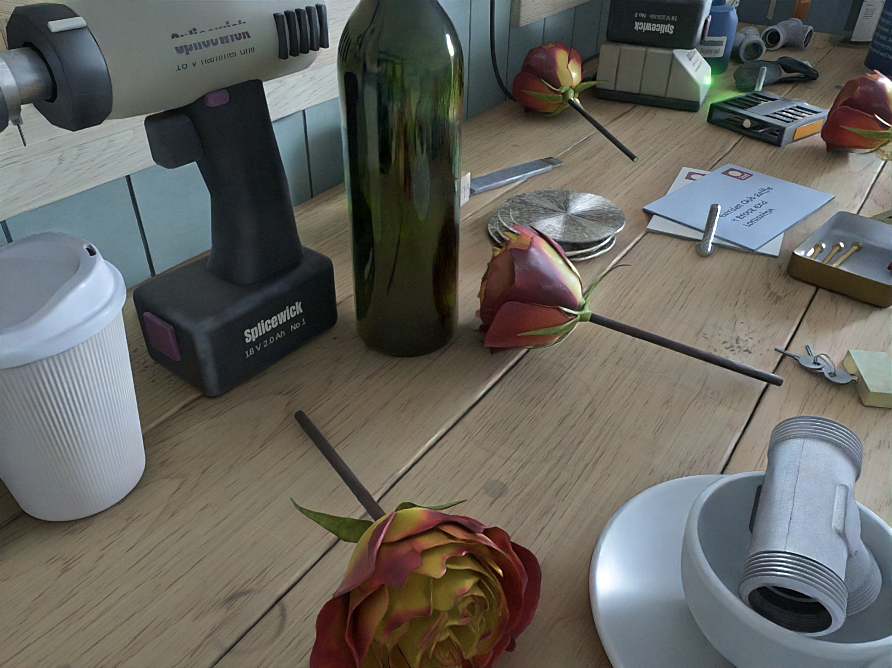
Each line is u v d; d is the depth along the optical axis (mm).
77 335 323
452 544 280
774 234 650
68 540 377
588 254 623
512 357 508
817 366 492
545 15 964
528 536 381
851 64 1121
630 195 729
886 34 1034
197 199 606
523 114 925
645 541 363
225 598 350
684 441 441
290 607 346
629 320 547
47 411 336
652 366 501
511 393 476
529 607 318
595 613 322
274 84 618
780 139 832
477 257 623
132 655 326
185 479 411
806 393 480
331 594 352
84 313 329
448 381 485
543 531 384
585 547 376
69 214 518
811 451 303
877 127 776
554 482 412
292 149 678
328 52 658
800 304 568
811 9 1347
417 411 460
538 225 631
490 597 285
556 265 474
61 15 334
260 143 438
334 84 678
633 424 453
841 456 303
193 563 366
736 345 523
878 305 562
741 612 279
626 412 462
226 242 463
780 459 309
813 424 312
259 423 450
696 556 299
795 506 286
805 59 1143
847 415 463
